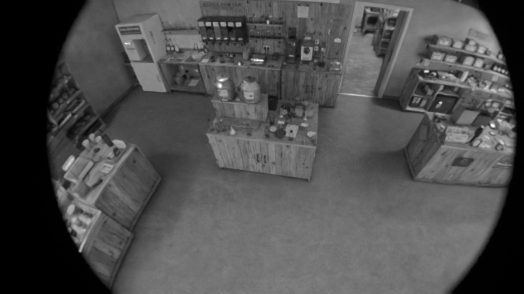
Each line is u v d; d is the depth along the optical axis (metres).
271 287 2.251
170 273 2.313
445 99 4.097
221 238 2.655
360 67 6.013
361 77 5.596
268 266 2.419
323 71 4.019
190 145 3.833
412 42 3.852
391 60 4.257
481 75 3.806
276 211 2.933
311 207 2.974
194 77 5.311
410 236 2.625
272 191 3.159
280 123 2.829
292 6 3.774
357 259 2.456
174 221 2.800
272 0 3.769
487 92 3.723
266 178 3.324
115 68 4.606
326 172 3.404
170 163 3.530
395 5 3.450
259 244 2.609
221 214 2.895
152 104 4.761
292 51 4.233
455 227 2.656
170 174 3.368
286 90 4.446
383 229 2.717
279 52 4.486
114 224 2.274
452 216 2.781
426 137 3.017
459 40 3.502
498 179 2.928
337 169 3.446
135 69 4.605
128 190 2.598
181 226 2.753
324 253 2.523
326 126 4.197
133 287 2.138
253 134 2.788
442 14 3.354
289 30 4.033
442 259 2.362
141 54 4.440
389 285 2.214
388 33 6.233
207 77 4.531
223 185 3.233
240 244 2.606
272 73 4.205
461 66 3.687
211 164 3.523
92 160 2.443
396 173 3.373
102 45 4.117
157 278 2.257
